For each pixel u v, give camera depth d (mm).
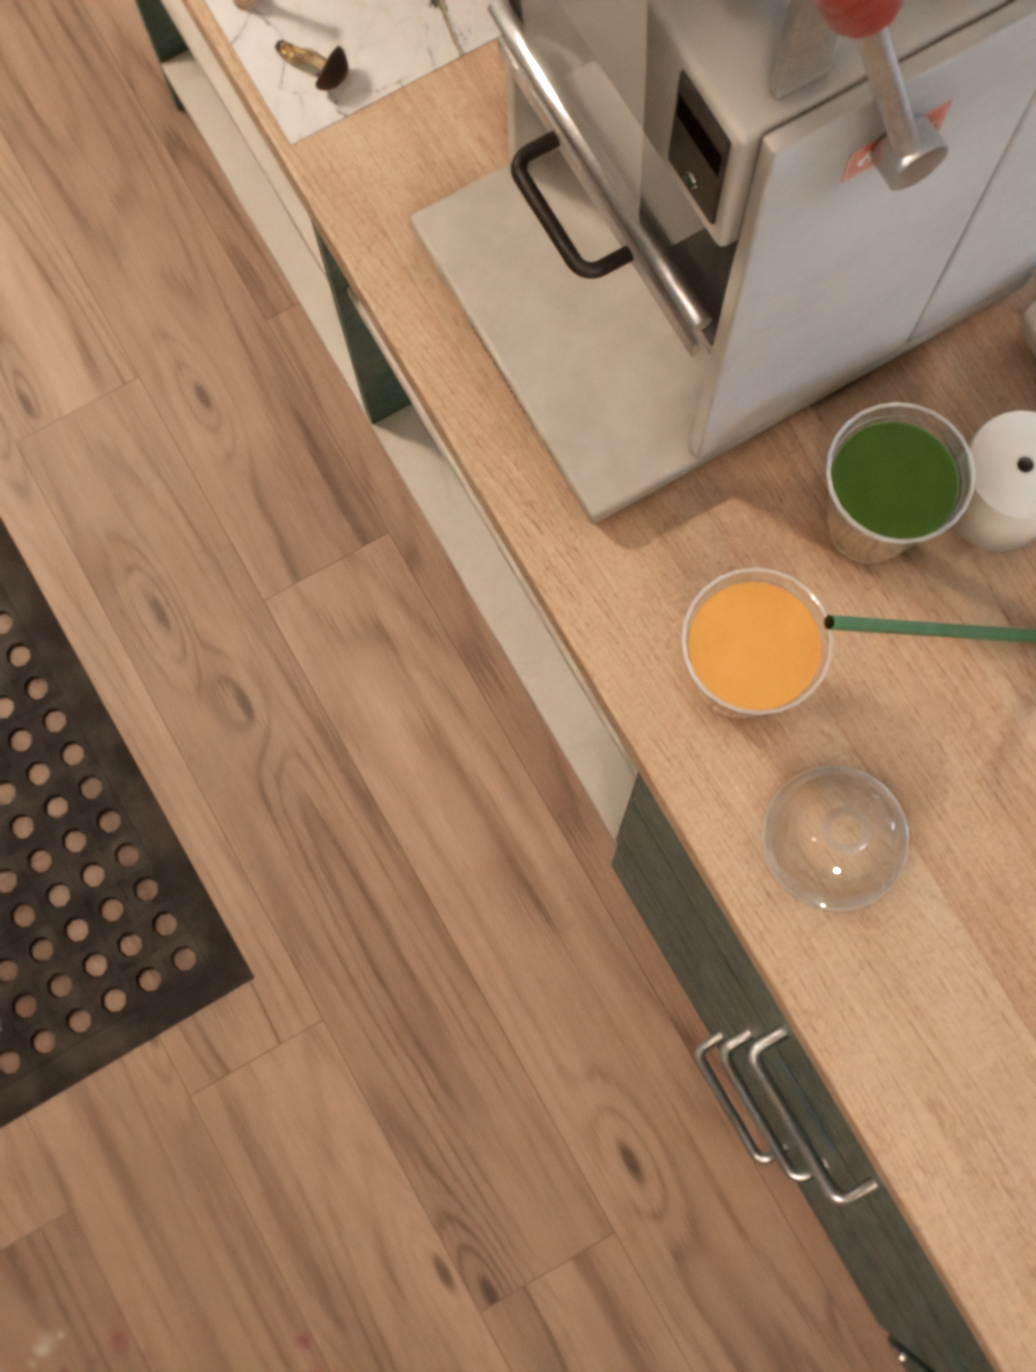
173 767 2158
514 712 2164
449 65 1350
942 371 1287
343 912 2115
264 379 2267
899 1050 1181
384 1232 2033
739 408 1174
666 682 1240
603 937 2102
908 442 1170
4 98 2364
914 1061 1180
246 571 2211
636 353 1259
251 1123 2063
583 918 2107
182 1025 2090
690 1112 2055
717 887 1209
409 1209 2038
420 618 2193
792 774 1224
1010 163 1008
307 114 1342
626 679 1241
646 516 1267
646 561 1260
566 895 2114
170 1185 2050
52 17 2389
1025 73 890
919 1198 1160
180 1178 2051
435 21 1357
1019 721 1229
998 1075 1177
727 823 1218
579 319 1266
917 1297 1454
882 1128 1171
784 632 1140
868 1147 1172
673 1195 2035
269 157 1897
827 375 1216
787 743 1229
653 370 1256
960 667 1238
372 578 2206
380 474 2236
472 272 1275
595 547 1263
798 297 1025
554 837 2129
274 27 1359
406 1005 2089
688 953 1723
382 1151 2053
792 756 1227
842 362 1206
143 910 2112
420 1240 2030
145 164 2338
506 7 1063
